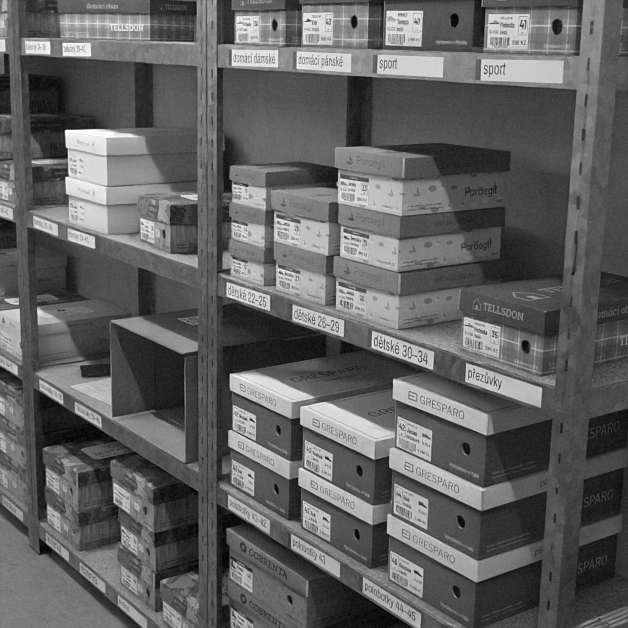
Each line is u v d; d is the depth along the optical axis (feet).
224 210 8.539
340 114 8.528
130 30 9.291
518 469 6.082
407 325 6.386
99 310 11.481
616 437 6.539
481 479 5.948
